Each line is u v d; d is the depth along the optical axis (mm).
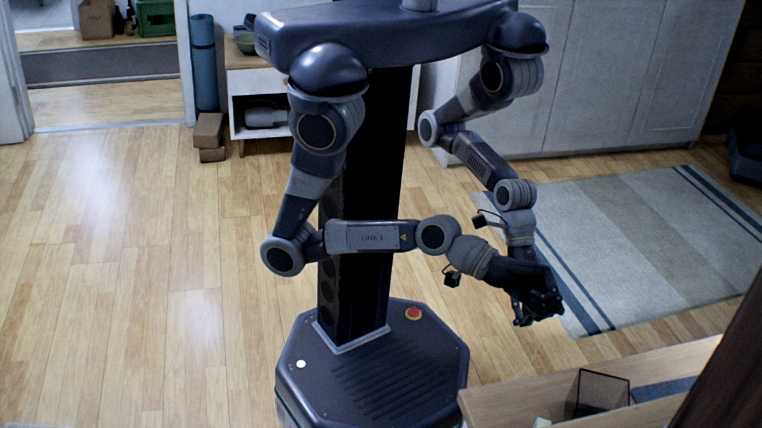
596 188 2723
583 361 1851
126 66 3714
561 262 2266
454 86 2599
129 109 3218
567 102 2736
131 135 2975
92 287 2044
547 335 1948
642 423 275
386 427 1360
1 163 2701
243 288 2091
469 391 880
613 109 2818
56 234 2279
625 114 2851
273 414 1654
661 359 933
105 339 1846
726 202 2662
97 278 2085
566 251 2324
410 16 981
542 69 1130
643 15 2565
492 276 938
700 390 193
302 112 904
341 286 1429
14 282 2031
